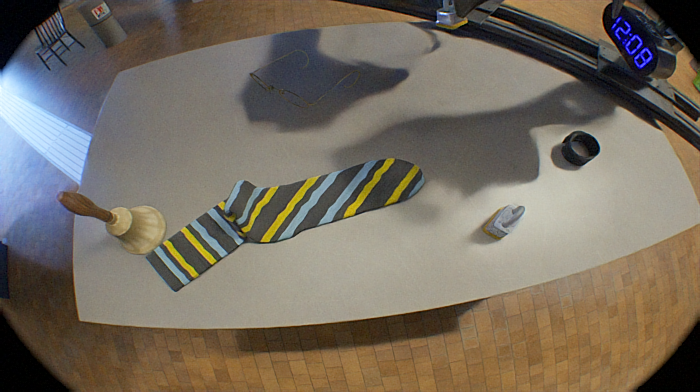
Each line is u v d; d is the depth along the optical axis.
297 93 0.466
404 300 0.337
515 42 0.501
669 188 0.379
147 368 0.894
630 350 0.832
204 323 0.327
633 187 0.383
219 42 1.654
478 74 0.478
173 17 1.906
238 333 0.981
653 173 0.392
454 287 0.340
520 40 0.487
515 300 1.000
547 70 0.488
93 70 1.686
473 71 0.481
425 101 0.452
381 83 0.469
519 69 0.486
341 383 0.894
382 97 0.457
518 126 0.431
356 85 0.469
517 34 0.479
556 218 0.369
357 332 0.980
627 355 0.823
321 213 0.375
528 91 0.462
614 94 0.467
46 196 1.243
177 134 0.443
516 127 0.430
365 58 0.497
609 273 1.008
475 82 0.469
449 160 0.409
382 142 0.423
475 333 0.957
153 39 1.767
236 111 0.456
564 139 0.396
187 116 0.458
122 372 0.872
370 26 0.543
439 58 0.496
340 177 0.394
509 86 0.466
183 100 0.474
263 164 0.414
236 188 0.359
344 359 0.937
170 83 0.497
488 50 0.508
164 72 0.514
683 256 0.990
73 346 0.902
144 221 0.355
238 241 0.362
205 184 0.405
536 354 0.896
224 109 0.459
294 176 0.405
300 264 0.358
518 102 0.451
